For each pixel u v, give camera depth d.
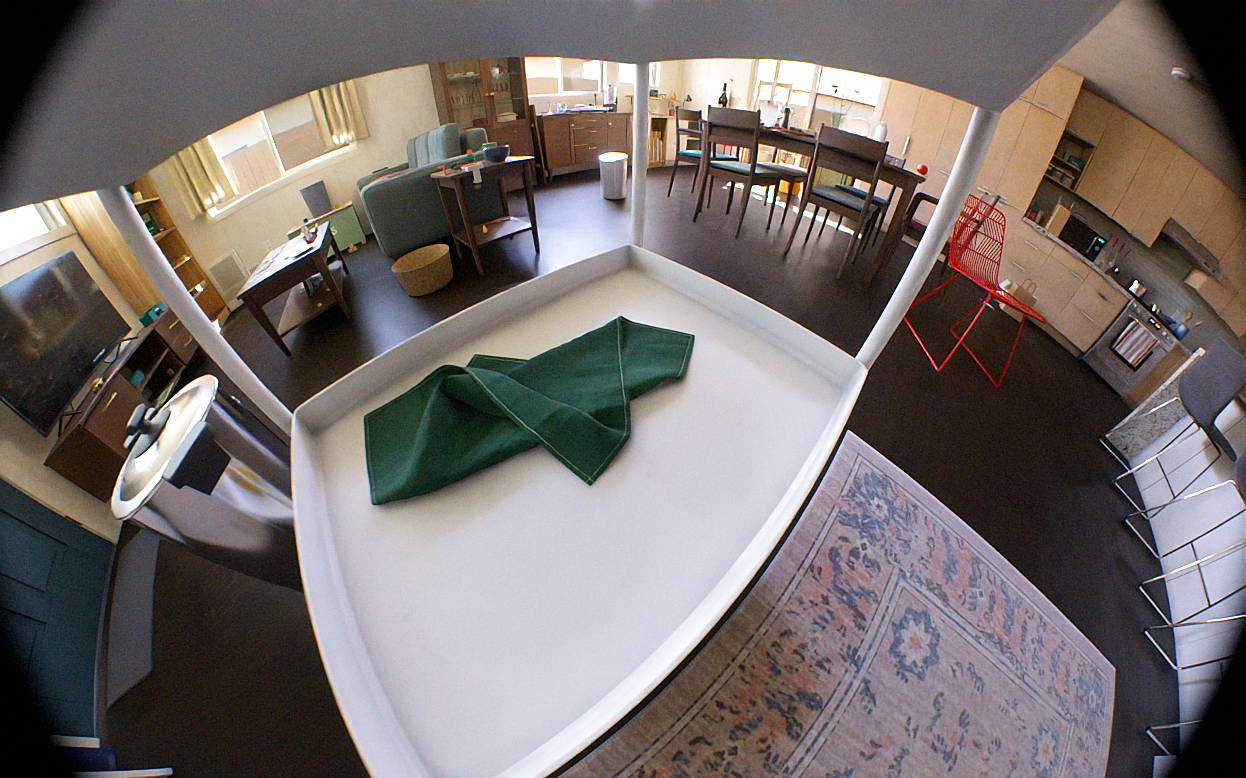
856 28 0.077
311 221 1.758
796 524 0.652
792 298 1.364
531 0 0.092
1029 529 0.500
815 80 2.467
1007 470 0.665
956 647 0.367
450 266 1.446
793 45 0.132
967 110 1.238
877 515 0.639
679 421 0.294
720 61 3.099
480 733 0.121
